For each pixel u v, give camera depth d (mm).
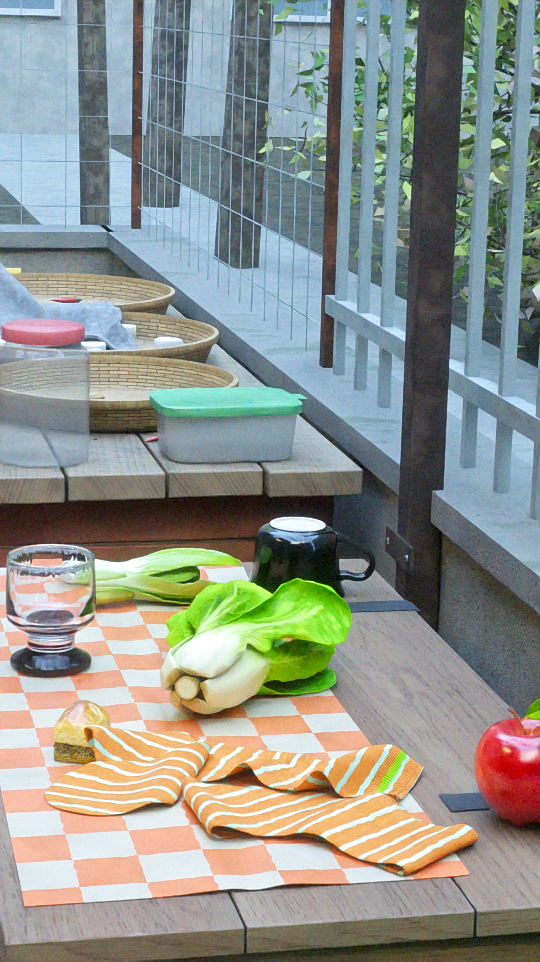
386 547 2305
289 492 2431
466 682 1806
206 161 14599
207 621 1749
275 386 2980
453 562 2213
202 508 2478
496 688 2082
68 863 1404
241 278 3910
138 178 4682
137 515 2463
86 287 3750
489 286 8347
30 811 1492
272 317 3434
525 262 6389
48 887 1366
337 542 2045
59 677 1788
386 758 1565
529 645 1982
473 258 2292
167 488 2416
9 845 1434
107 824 1472
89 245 4631
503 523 2098
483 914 1352
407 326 2217
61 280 3756
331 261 2936
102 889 1365
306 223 10643
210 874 1389
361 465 2578
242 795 1513
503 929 1358
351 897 1364
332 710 1722
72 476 2378
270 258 9110
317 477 2434
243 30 8551
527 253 6416
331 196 2915
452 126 2146
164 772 1532
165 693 1753
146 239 4506
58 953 1294
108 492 2391
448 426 2577
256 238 8748
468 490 2238
